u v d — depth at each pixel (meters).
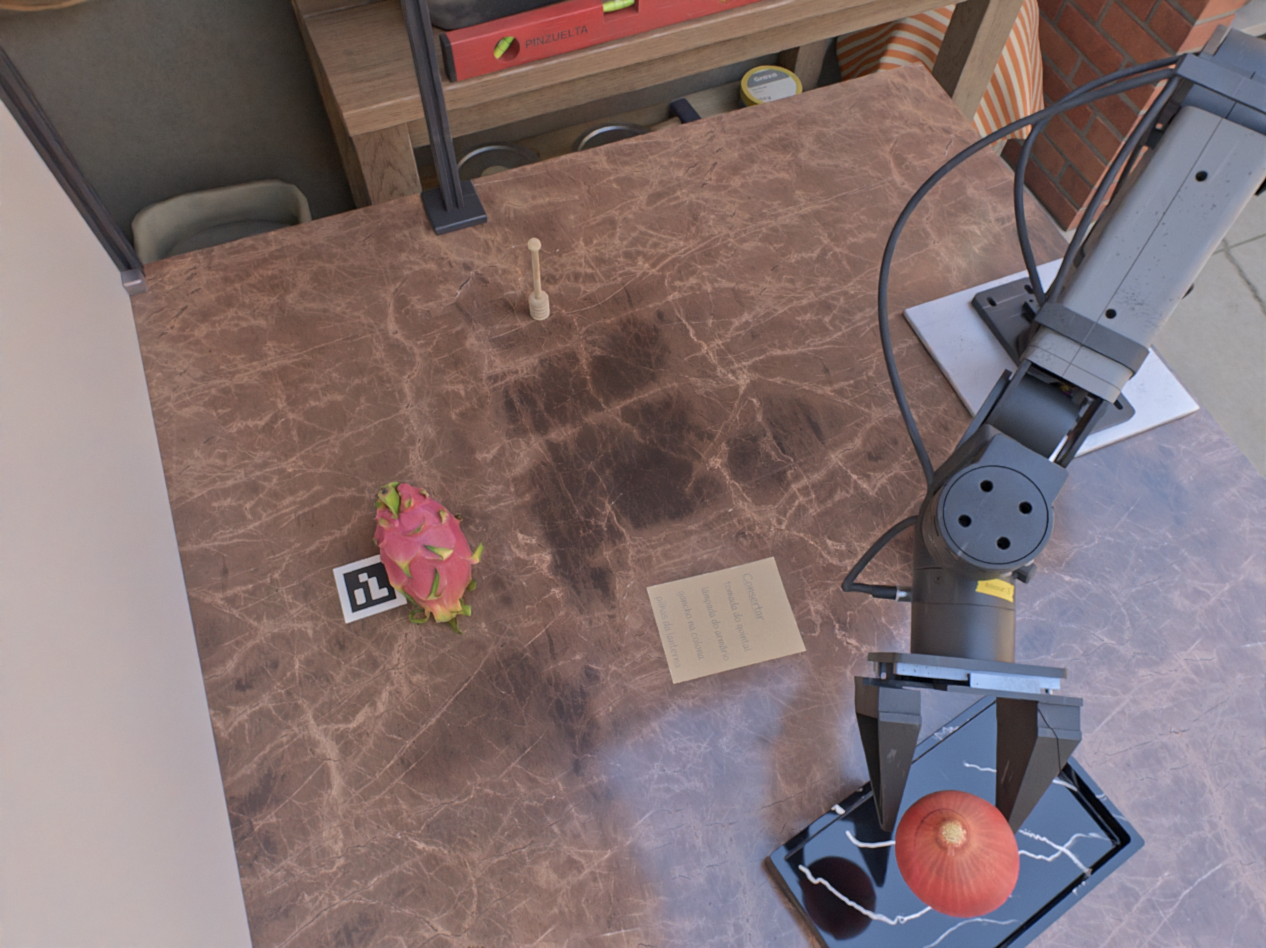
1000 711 0.601
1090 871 0.711
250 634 0.802
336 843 0.724
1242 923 0.719
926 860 0.535
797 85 1.976
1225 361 2.027
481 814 0.738
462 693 0.784
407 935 0.695
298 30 1.587
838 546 0.861
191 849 0.636
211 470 0.878
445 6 1.127
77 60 1.485
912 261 1.034
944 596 0.566
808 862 0.713
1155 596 0.848
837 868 0.712
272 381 0.929
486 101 1.163
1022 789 0.559
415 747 0.761
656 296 0.998
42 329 0.692
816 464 0.903
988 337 0.975
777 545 0.860
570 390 0.935
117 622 0.642
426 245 1.022
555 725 0.773
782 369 0.957
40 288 0.718
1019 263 1.037
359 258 1.009
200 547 0.840
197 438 0.894
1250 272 2.154
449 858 0.721
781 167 1.098
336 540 0.848
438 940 0.694
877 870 0.712
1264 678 0.814
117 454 0.762
